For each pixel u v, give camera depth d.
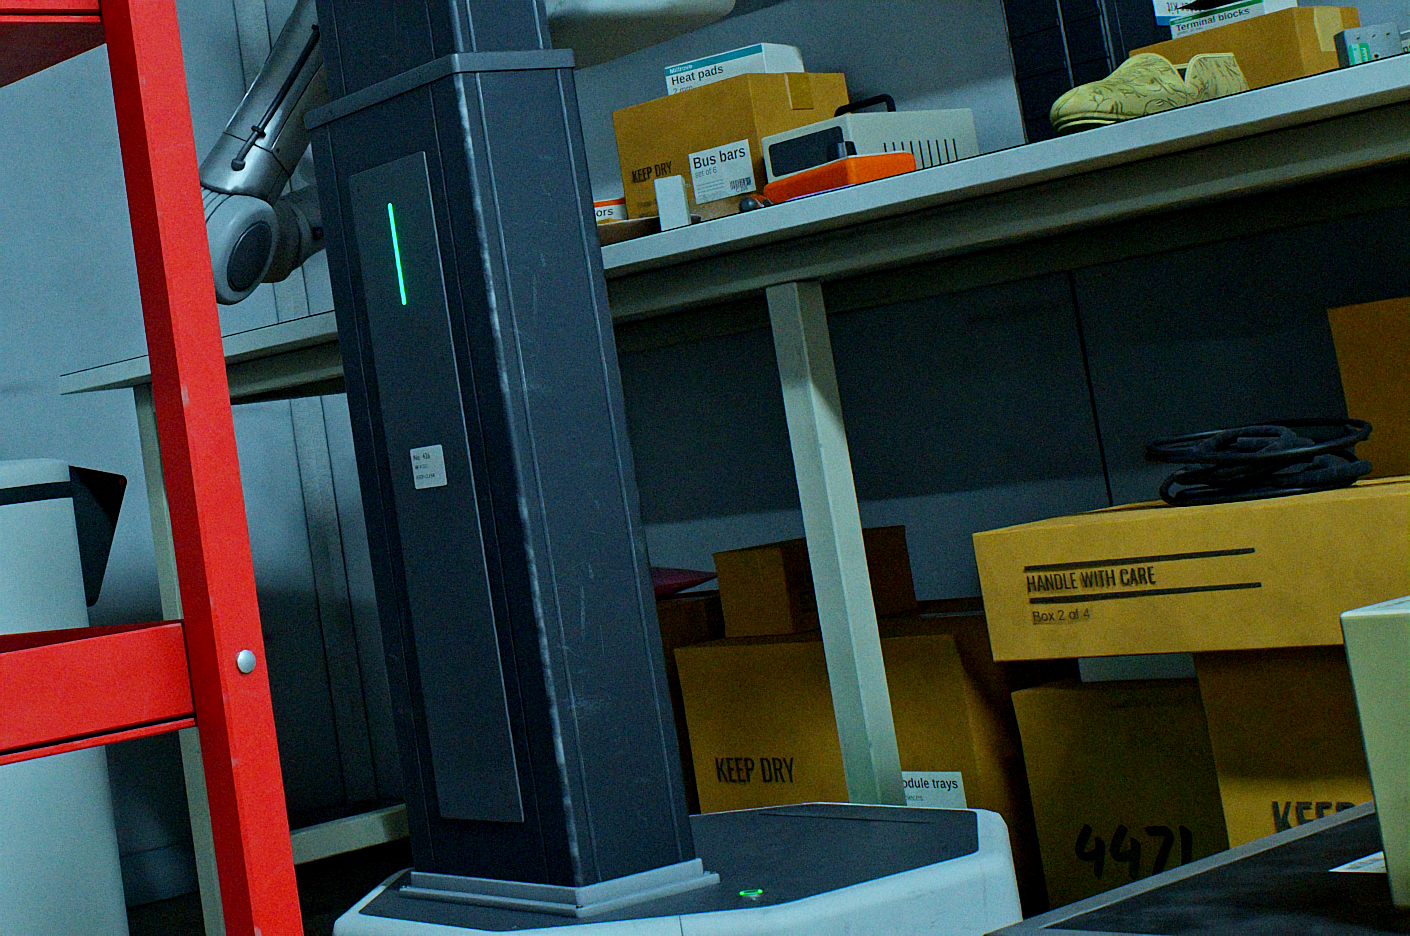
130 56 1.144
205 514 1.117
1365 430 2.037
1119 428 3.076
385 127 2.036
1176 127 2.035
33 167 4.116
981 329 3.232
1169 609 2.017
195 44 4.356
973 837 1.964
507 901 1.937
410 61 2.027
